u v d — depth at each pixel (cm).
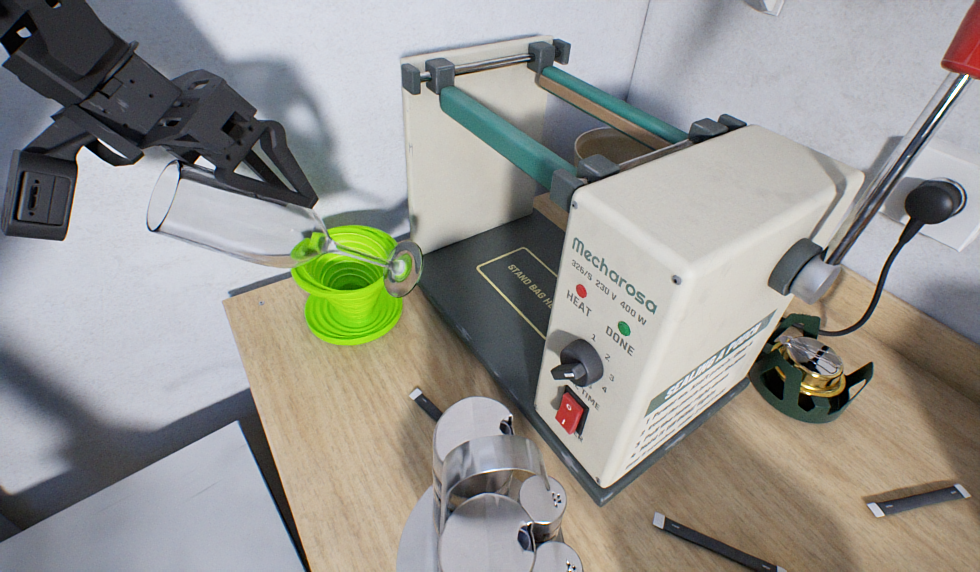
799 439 51.5
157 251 56.2
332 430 48.7
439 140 56.8
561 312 38.9
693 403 44.6
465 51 52.7
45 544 52.8
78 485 67.7
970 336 56.0
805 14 59.8
